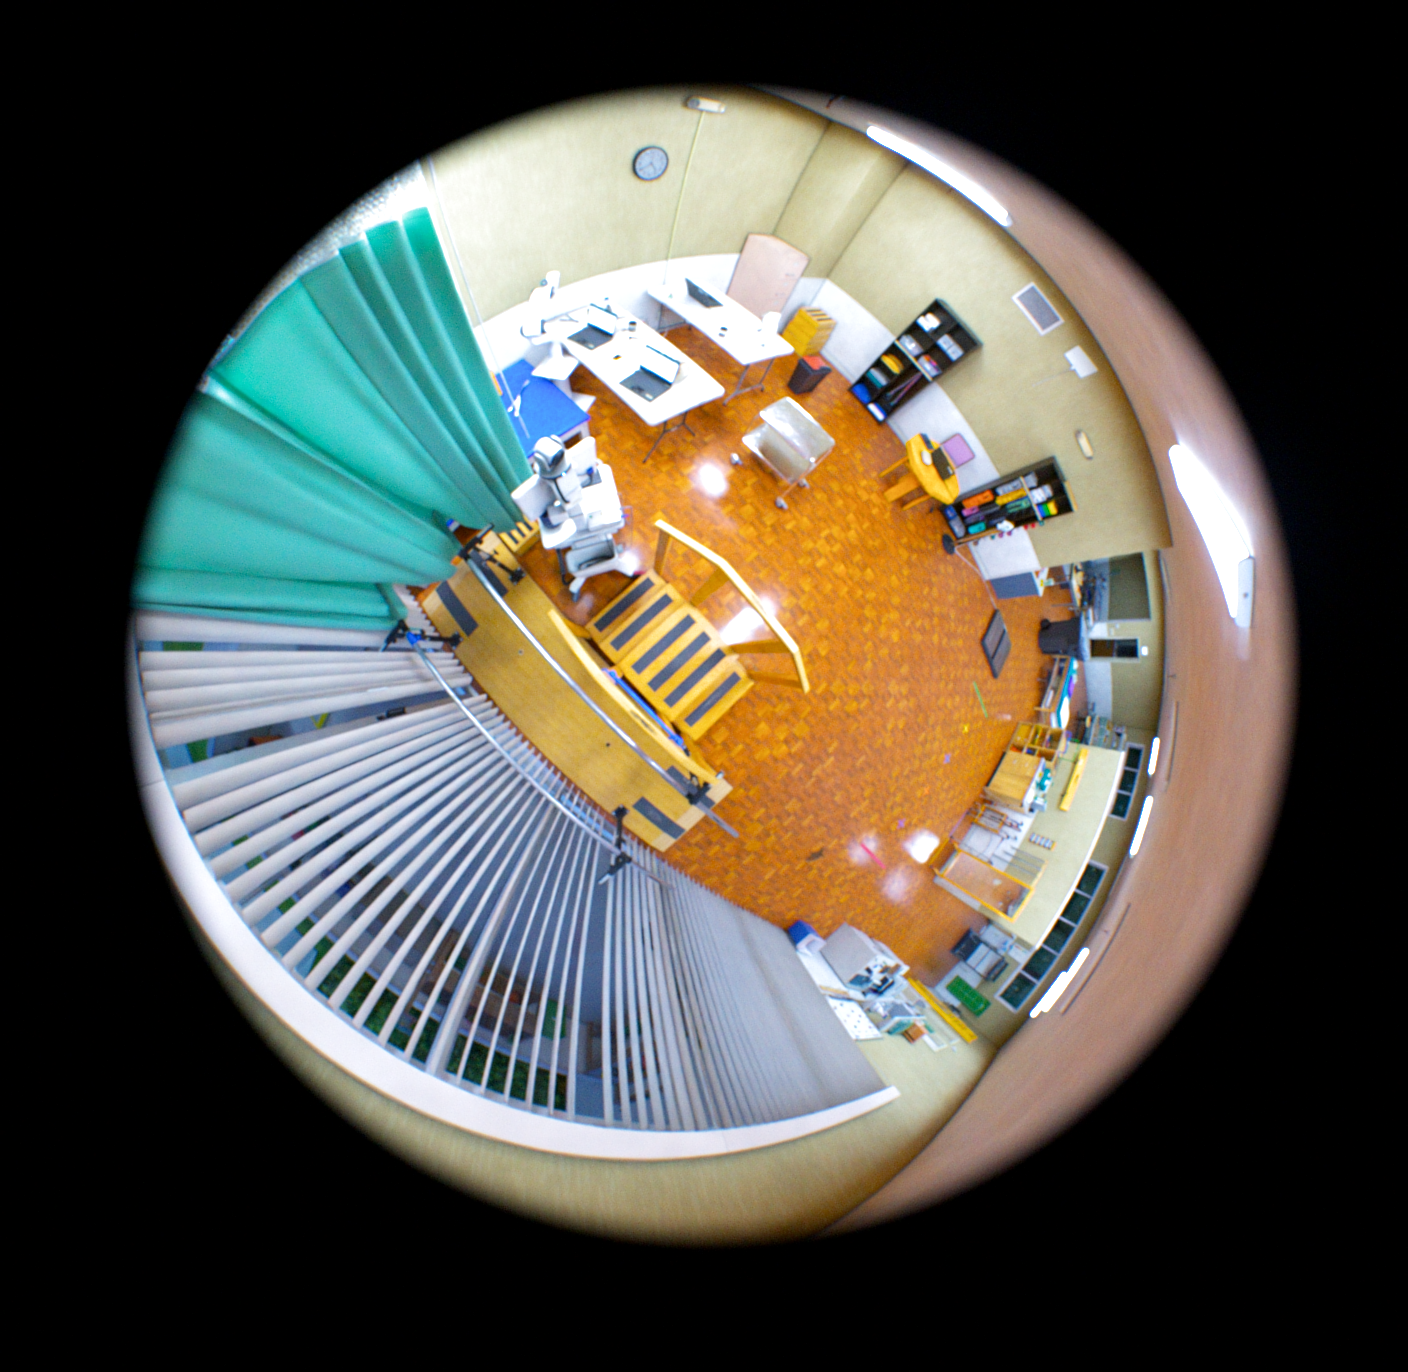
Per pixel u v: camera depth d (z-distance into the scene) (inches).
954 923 170.19
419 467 33.10
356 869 18.22
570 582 75.17
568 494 44.70
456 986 19.55
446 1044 10.31
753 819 112.12
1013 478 86.62
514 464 50.85
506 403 66.92
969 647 143.87
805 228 44.22
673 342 96.37
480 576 58.42
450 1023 12.20
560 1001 27.29
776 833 115.02
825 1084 29.59
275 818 10.96
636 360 67.14
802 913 121.62
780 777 114.19
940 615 135.66
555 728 92.18
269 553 14.16
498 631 86.41
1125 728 189.40
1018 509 94.27
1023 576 126.58
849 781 123.05
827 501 116.25
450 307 13.02
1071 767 118.29
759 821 112.81
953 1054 57.03
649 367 65.44
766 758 112.34
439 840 34.44
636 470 96.75
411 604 74.05
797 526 112.79
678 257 55.09
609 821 98.55
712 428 102.90
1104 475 50.78
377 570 40.96
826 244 49.33
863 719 123.37
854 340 97.11
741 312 74.72
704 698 99.56
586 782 95.01
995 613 150.50
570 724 93.42
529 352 65.87
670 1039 31.16
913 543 129.84
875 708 124.94
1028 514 92.39
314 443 13.52
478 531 83.71
